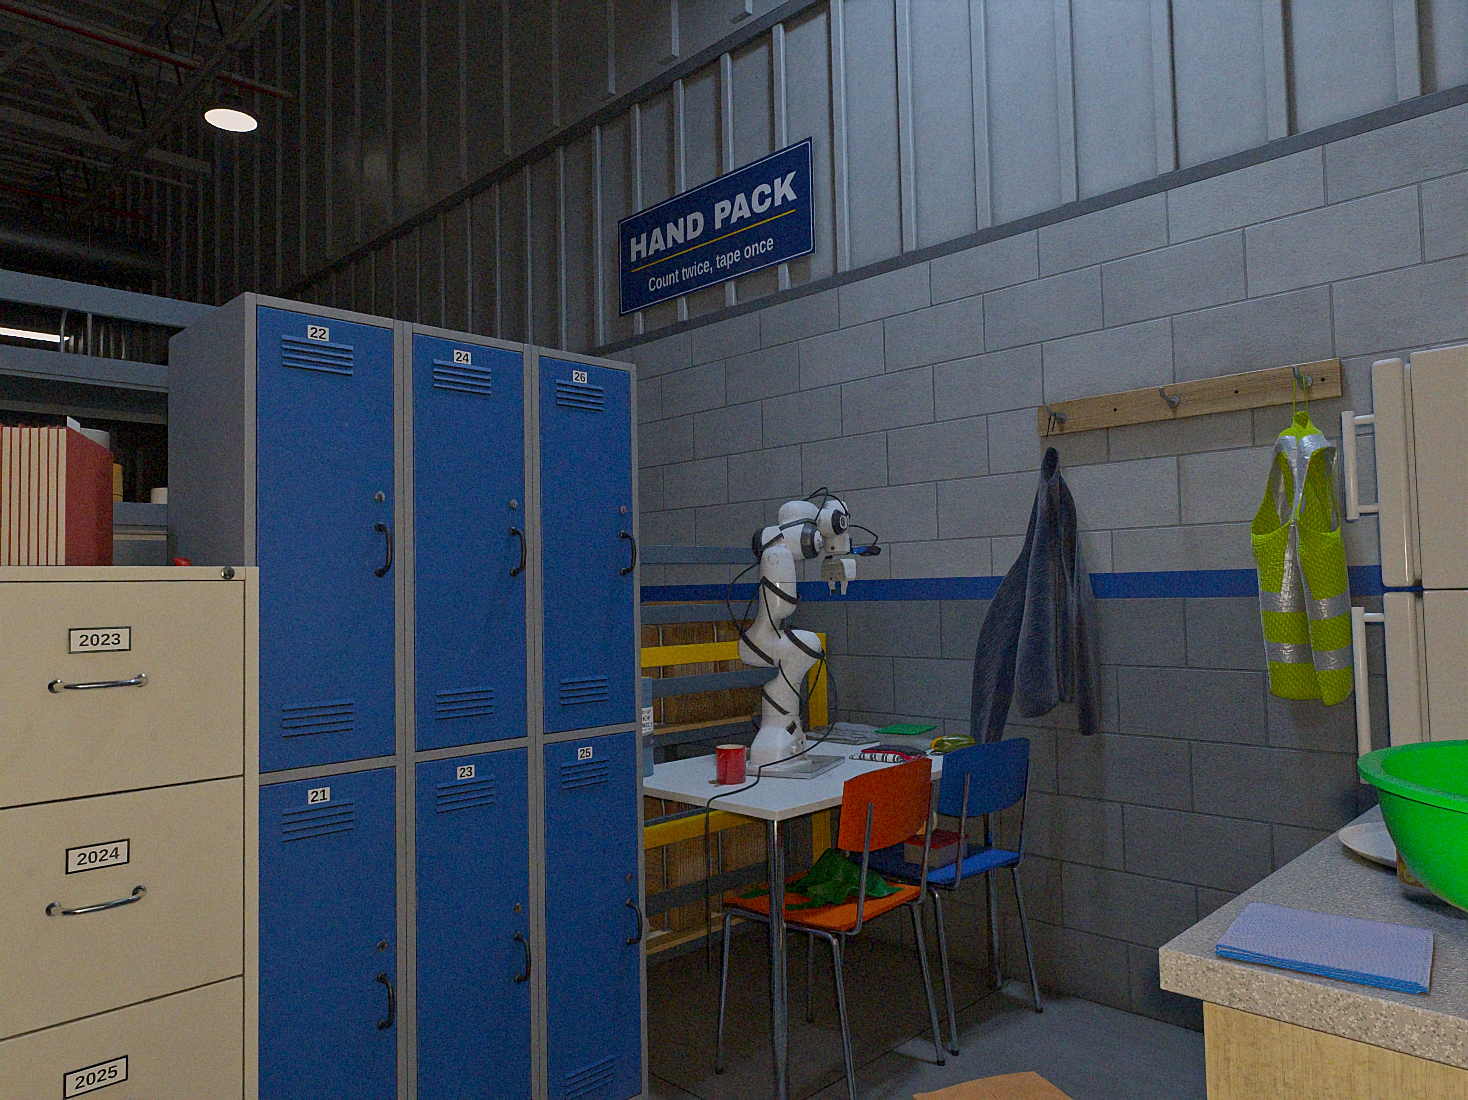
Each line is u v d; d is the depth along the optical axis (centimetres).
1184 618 286.0
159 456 966.7
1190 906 283.4
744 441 411.4
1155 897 290.3
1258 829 271.2
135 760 152.5
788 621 373.6
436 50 599.7
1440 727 182.1
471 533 214.2
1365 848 127.8
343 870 191.3
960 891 335.9
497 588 218.1
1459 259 241.9
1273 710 269.1
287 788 184.7
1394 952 91.9
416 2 610.2
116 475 229.3
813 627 383.5
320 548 191.2
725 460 419.1
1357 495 195.6
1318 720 261.5
